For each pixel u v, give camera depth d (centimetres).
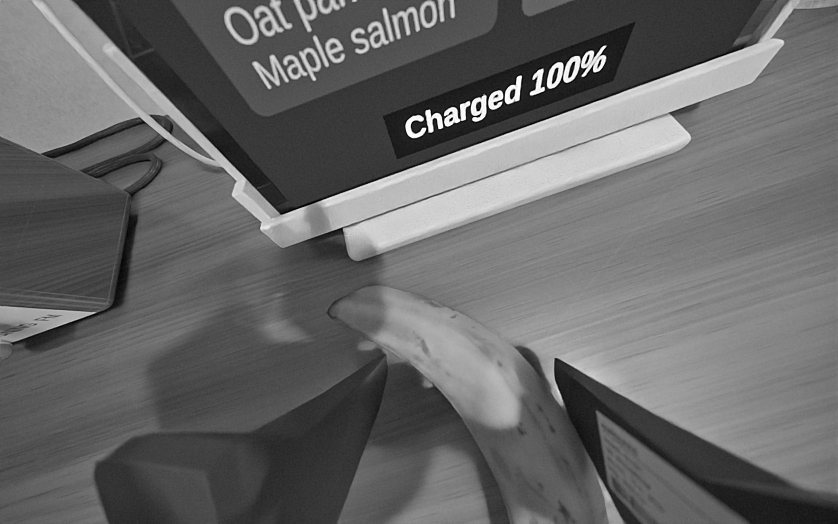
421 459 11.1
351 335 13.6
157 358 15.0
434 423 11.5
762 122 13.8
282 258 16.0
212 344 14.8
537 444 8.0
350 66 8.9
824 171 12.4
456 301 13.2
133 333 15.9
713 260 11.9
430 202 14.2
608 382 11.0
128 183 21.1
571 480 7.6
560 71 10.8
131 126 23.8
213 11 7.2
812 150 12.9
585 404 8.2
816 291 10.8
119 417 14.2
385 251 14.5
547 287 12.7
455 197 14.1
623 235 13.0
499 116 11.7
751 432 9.7
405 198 13.3
